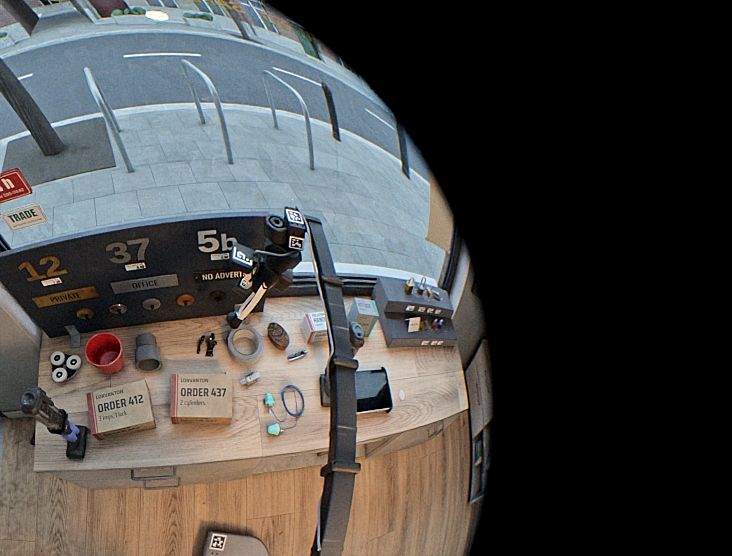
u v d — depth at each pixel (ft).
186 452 3.172
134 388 3.340
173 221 2.332
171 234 2.460
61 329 3.966
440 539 1.600
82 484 4.836
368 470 3.544
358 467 0.963
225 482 4.739
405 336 1.979
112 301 3.403
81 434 3.533
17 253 2.866
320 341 2.795
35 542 5.688
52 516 5.716
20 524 5.894
